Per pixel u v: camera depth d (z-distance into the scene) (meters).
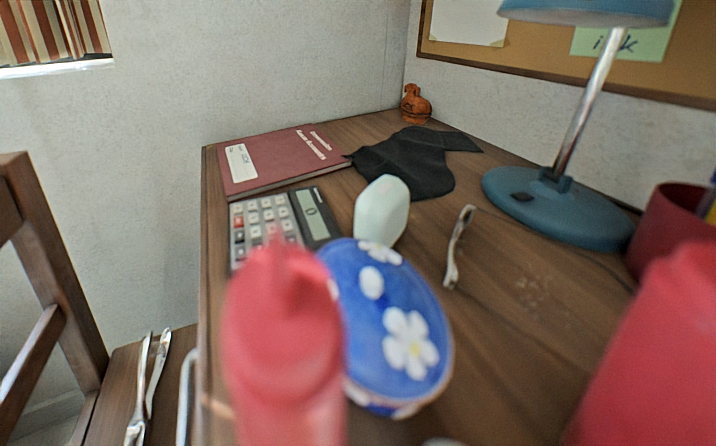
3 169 0.283
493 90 0.463
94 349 0.394
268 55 0.550
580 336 0.201
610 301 0.223
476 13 0.461
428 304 0.176
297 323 0.088
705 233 0.195
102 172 0.513
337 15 0.572
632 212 0.309
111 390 0.389
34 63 0.542
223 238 0.311
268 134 0.540
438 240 0.290
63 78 0.449
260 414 0.080
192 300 0.670
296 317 0.090
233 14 0.506
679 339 0.098
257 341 0.084
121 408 0.370
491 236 0.291
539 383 0.178
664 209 0.217
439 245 0.284
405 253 0.278
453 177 0.386
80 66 0.495
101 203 0.529
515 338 0.203
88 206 0.523
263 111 0.582
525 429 0.160
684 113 0.277
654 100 0.288
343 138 0.531
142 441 0.319
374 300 0.173
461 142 0.480
